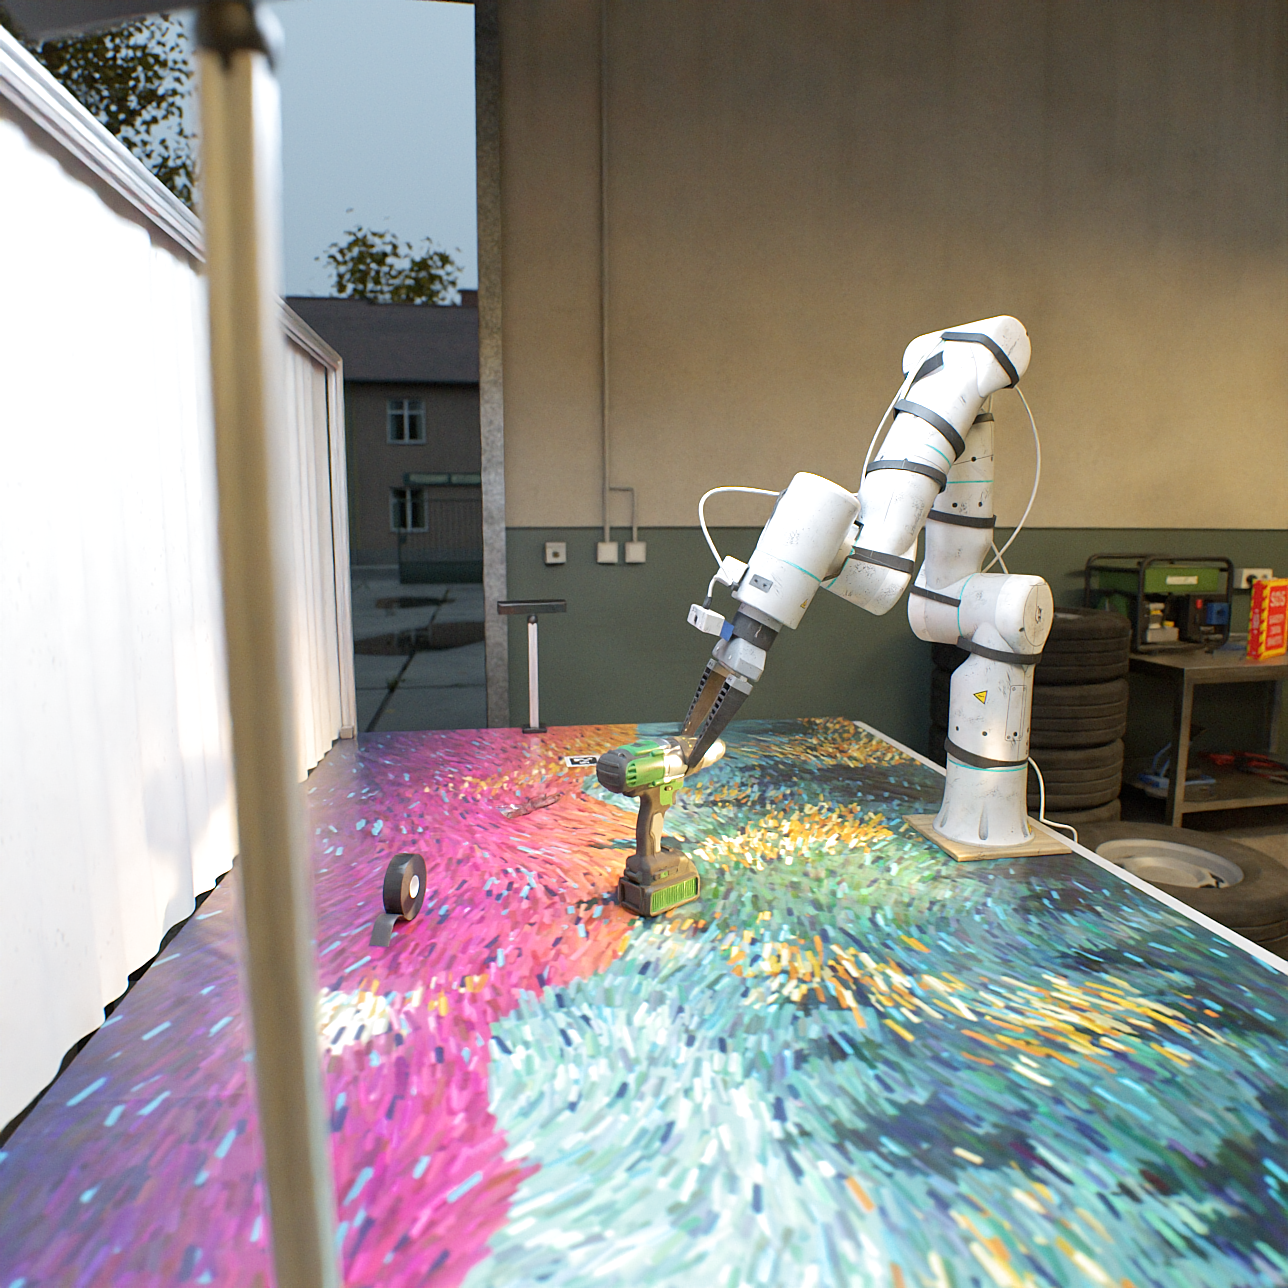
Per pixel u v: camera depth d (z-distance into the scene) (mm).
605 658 3380
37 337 778
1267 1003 884
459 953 1018
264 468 275
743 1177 657
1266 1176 639
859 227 3348
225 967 977
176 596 1119
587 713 3394
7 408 737
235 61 259
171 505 1104
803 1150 686
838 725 2204
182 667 1135
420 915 1119
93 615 894
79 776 856
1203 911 2272
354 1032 852
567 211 3145
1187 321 3661
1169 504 3754
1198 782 3411
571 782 1714
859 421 3447
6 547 737
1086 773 2991
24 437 755
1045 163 3454
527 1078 782
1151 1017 866
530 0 3027
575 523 3294
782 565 1101
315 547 1882
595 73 3100
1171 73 3507
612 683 3397
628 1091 763
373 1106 740
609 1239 597
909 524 1197
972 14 3323
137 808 974
